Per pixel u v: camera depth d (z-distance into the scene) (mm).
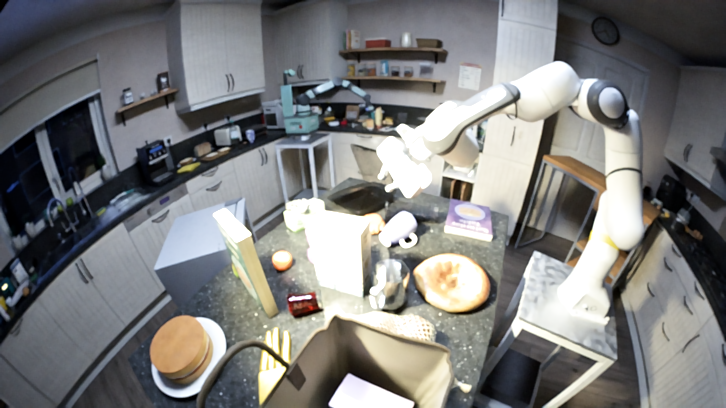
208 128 2064
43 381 489
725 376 325
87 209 1131
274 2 1886
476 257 846
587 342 587
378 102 2679
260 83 2073
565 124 1913
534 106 443
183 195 1613
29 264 619
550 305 709
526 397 974
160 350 436
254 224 2532
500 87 445
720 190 699
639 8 581
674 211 1411
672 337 895
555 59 1586
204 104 1657
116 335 1209
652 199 1604
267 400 257
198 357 455
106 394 954
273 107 2385
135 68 1077
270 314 631
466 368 536
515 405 1003
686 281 880
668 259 1133
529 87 429
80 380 864
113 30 673
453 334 611
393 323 572
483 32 1744
